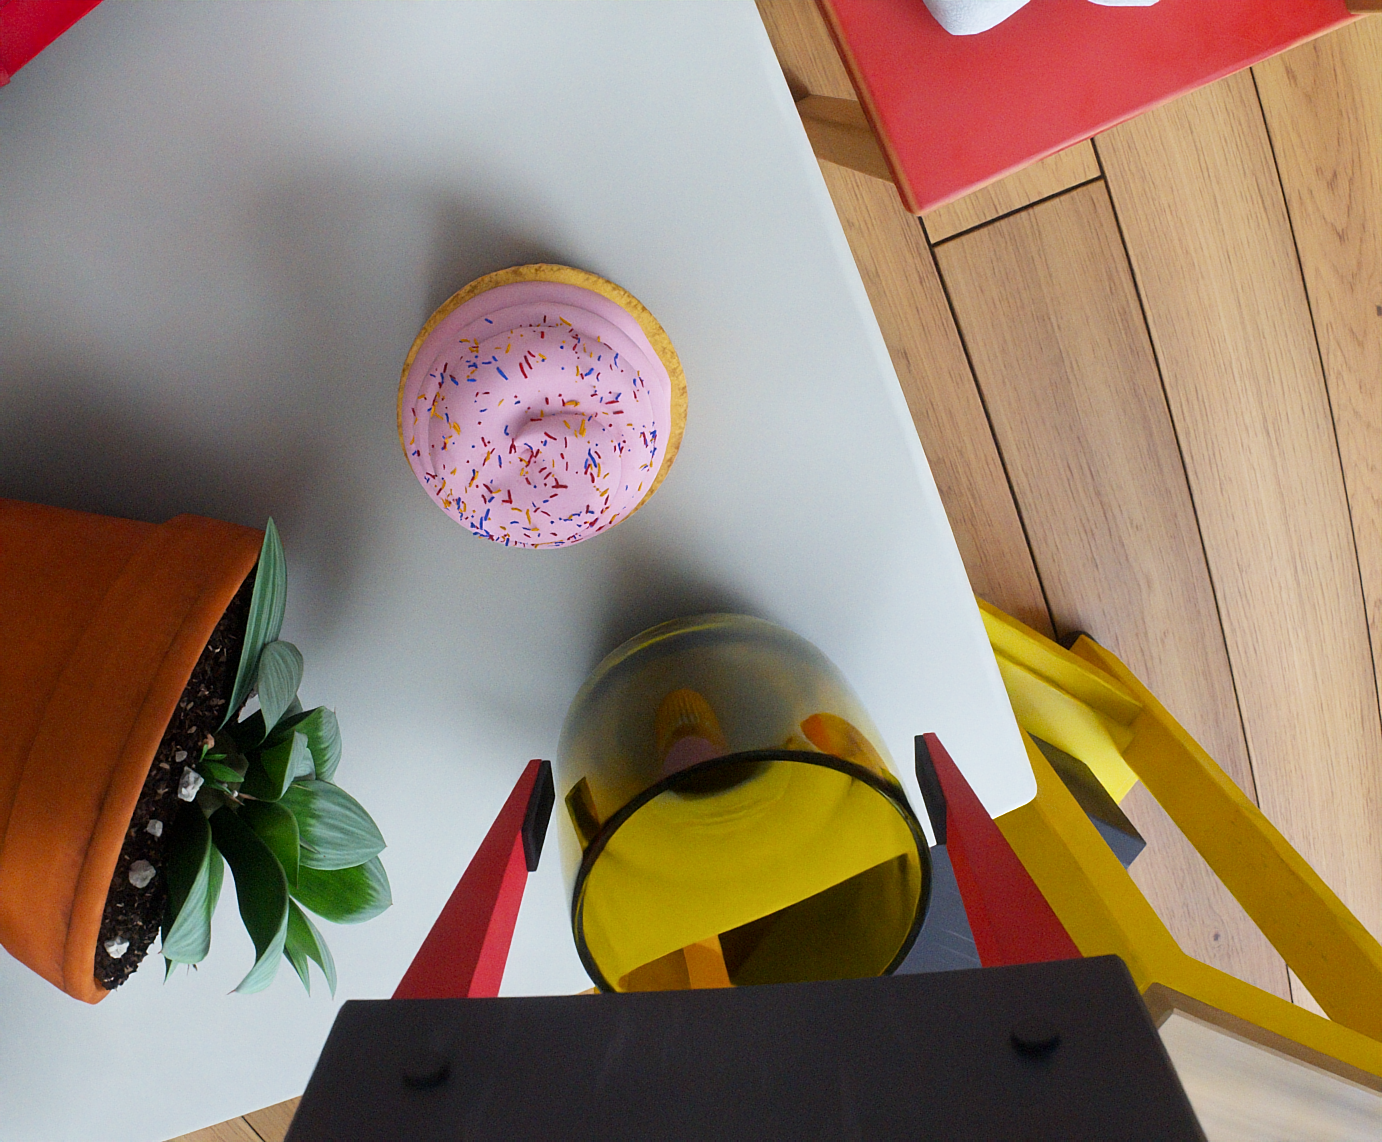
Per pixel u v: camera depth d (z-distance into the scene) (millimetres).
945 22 491
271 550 249
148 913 255
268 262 279
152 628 221
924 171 541
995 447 921
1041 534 951
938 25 517
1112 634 994
